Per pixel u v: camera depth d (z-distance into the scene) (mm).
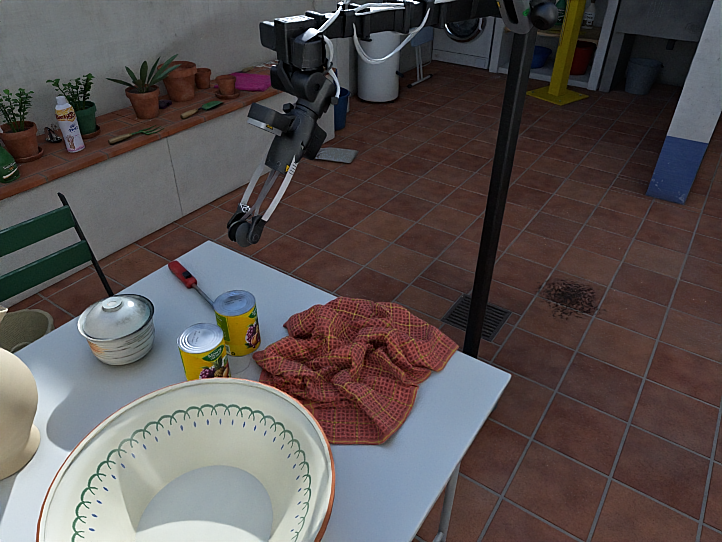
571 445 1718
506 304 2294
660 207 2998
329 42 839
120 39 2706
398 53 4182
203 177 2896
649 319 2221
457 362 1013
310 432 760
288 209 2948
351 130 3901
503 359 2027
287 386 941
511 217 2895
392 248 2640
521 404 1852
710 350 2075
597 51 4540
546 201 3050
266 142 3215
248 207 892
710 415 1819
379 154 3557
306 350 988
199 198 2923
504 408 1837
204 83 3094
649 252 2628
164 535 729
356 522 758
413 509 774
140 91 2655
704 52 2641
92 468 725
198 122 2720
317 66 820
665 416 1815
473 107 4324
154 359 1014
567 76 4469
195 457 813
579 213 2936
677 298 2336
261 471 798
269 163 865
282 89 872
